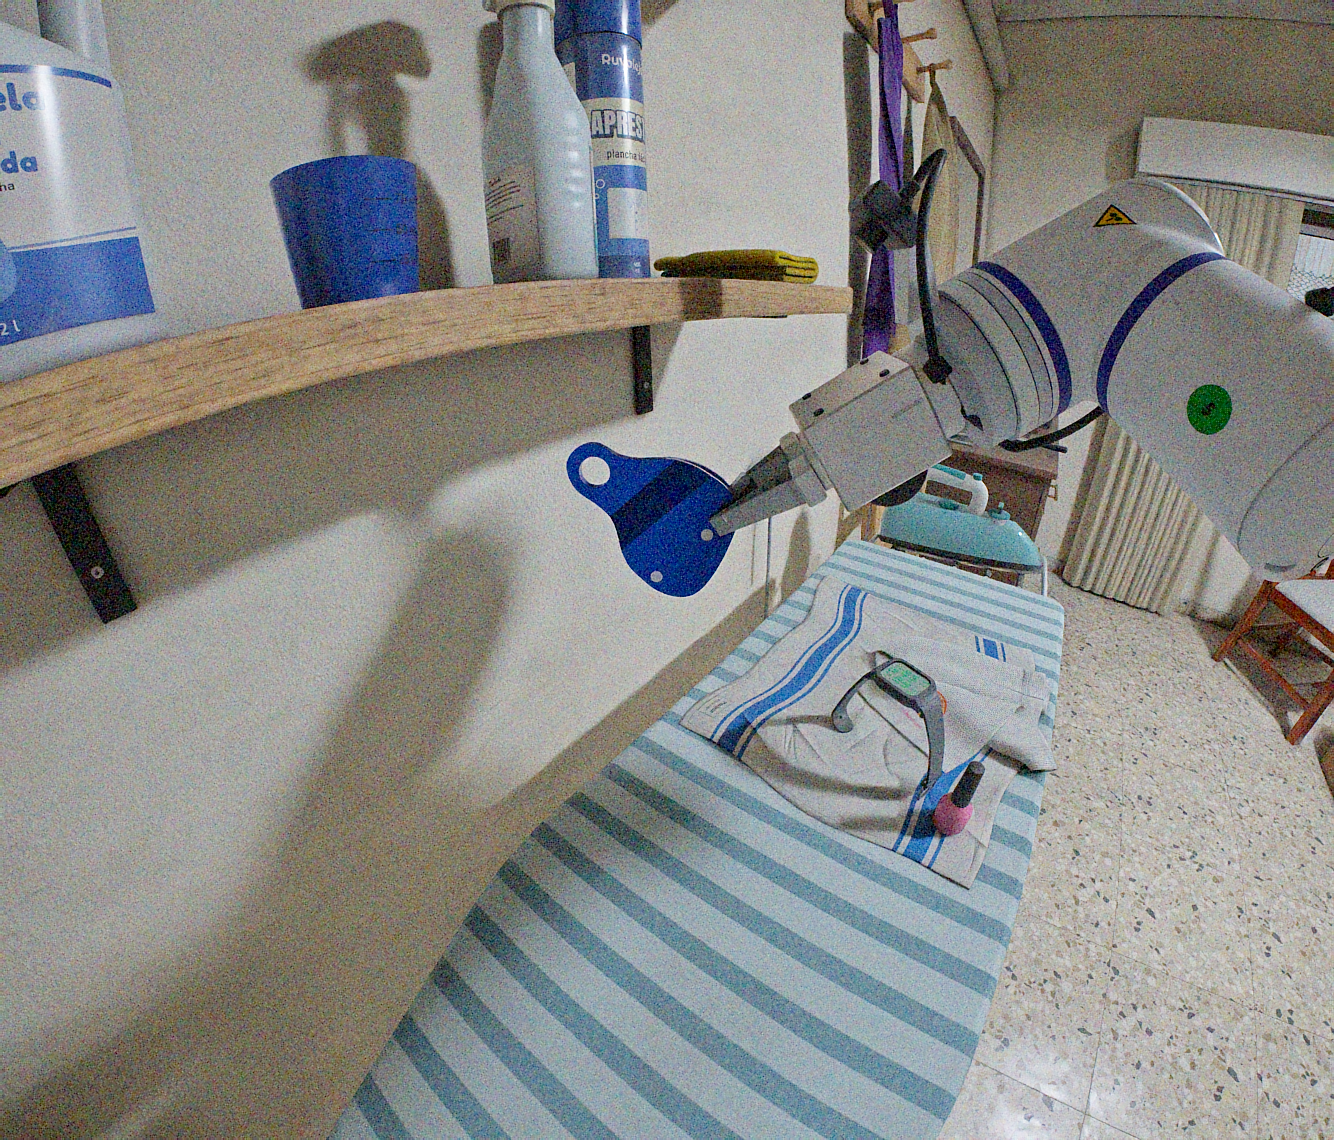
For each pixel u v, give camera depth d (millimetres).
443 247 323
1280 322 125
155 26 143
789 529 948
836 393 282
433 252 319
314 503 312
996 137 1747
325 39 207
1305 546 125
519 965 307
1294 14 793
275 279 247
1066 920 971
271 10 178
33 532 181
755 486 335
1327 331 113
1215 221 1280
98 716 225
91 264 115
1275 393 125
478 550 435
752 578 881
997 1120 649
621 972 304
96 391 93
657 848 391
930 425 259
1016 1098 675
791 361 774
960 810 362
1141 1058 665
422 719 434
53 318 109
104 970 233
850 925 322
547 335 204
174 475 237
